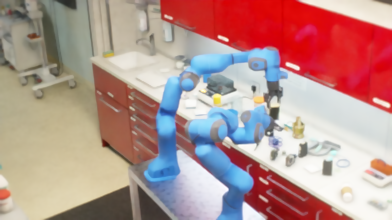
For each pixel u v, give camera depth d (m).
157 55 5.184
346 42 2.994
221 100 4.187
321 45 3.149
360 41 2.914
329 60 3.134
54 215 4.625
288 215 3.506
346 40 2.990
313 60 3.235
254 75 4.249
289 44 3.356
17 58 7.075
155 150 4.694
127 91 4.793
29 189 4.973
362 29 2.880
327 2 3.161
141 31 5.252
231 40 3.792
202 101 4.303
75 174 5.174
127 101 4.846
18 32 6.967
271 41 3.476
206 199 3.396
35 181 5.086
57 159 5.418
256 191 3.708
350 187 3.134
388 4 3.104
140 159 4.888
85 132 5.880
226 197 2.984
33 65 7.238
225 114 2.838
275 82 3.308
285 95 4.035
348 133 3.643
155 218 4.558
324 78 3.206
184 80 3.299
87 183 5.037
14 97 6.725
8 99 6.682
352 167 3.418
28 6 6.466
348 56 3.012
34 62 7.235
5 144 5.711
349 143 3.661
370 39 2.857
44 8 7.344
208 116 2.838
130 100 4.797
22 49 7.075
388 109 2.894
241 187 2.879
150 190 3.500
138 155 4.937
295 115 4.011
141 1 5.257
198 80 3.328
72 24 6.732
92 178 5.107
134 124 4.869
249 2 3.531
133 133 4.937
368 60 2.909
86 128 5.958
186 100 4.276
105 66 5.002
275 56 3.245
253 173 3.677
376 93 2.929
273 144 3.692
